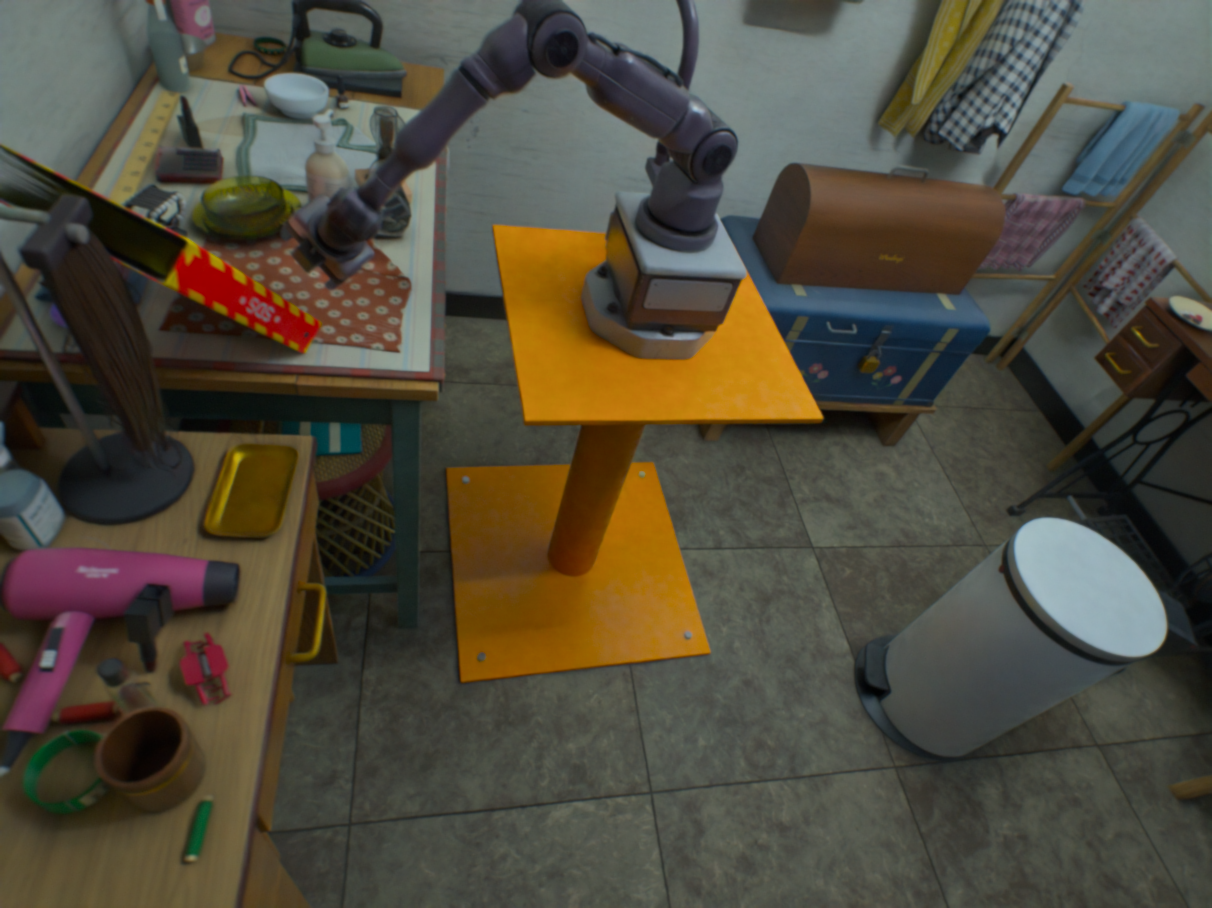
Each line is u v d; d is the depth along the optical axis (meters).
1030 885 1.547
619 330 1.137
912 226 1.841
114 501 0.864
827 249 1.839
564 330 1.161
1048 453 2.573
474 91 0.758
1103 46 1.974
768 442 2.289
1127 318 2.413
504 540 1.815
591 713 1.585
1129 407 2.397
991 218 1.900
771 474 2.197
